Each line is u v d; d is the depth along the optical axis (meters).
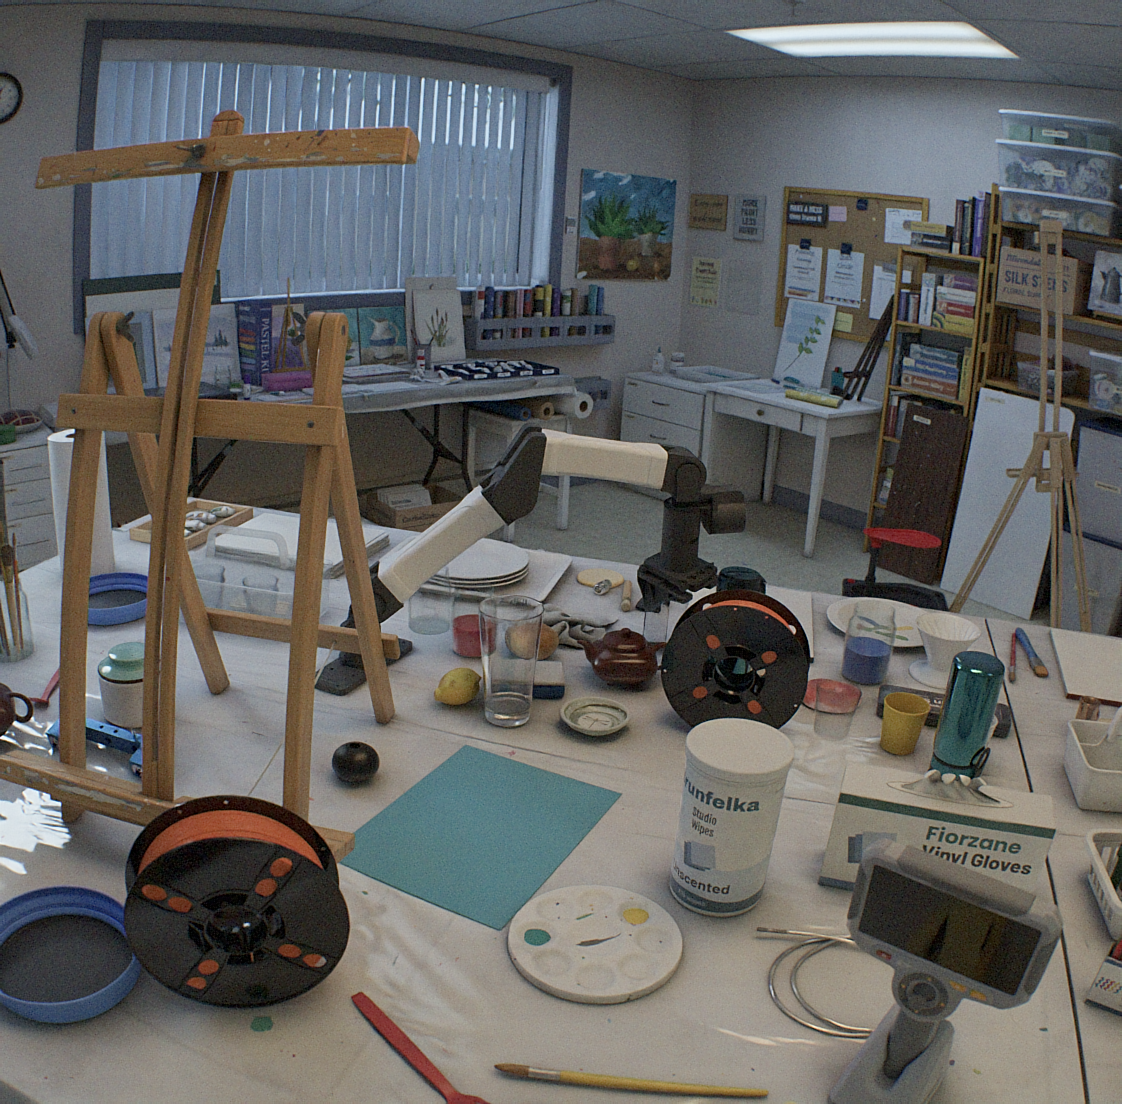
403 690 1.395
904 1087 0.654
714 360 5.327
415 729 1.290
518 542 4.313
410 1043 0.746
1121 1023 0.744
